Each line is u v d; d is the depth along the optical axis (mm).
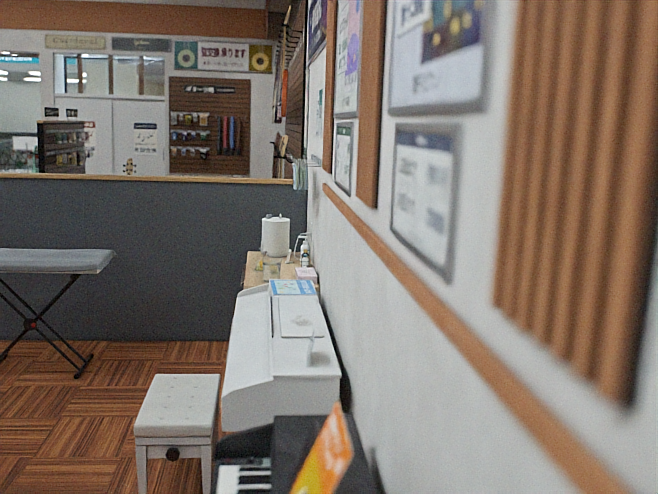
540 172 732
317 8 4117
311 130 4578
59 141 7056
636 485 563
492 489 918
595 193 607
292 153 7082
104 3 9244
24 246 4679
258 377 2354
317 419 1888
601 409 627
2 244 4659
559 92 684
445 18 1185
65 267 4021
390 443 1645
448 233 1125
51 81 9391
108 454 3229
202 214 4779
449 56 1157
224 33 9514
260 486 1743
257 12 9507
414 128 1392
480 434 975
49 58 9325
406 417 1472
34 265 3999
